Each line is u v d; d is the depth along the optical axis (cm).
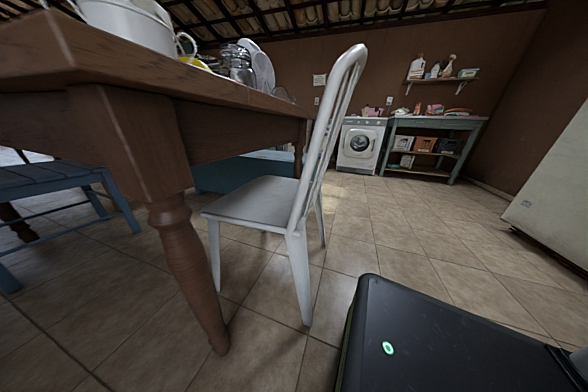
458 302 66.4
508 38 180.7
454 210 144.1
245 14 237.3
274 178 81.4
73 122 23.7
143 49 14.5
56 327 53.0
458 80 197.3
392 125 213.3
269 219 46.3
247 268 77.6
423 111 231.2
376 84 236.5
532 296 70.3
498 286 74.2
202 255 31.7
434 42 200.5
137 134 18.7
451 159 243.3
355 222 119.1
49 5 267.9
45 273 70.7
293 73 266.8
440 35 196.5
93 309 58.3
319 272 77.1
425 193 180.2
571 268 82.8
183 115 25.5
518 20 173.8
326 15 215.2
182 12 253.1
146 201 21.4
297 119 75.8
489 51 189.0
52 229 97.8
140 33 20.1
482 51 190.8
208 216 48.5
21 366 44.5
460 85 207.7
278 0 214.9
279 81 279.0
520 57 183.3
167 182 22.8
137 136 18.7
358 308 38.8
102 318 55.9
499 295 70.1
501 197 179.0
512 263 87.8
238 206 53.3
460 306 64.9
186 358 47.4
